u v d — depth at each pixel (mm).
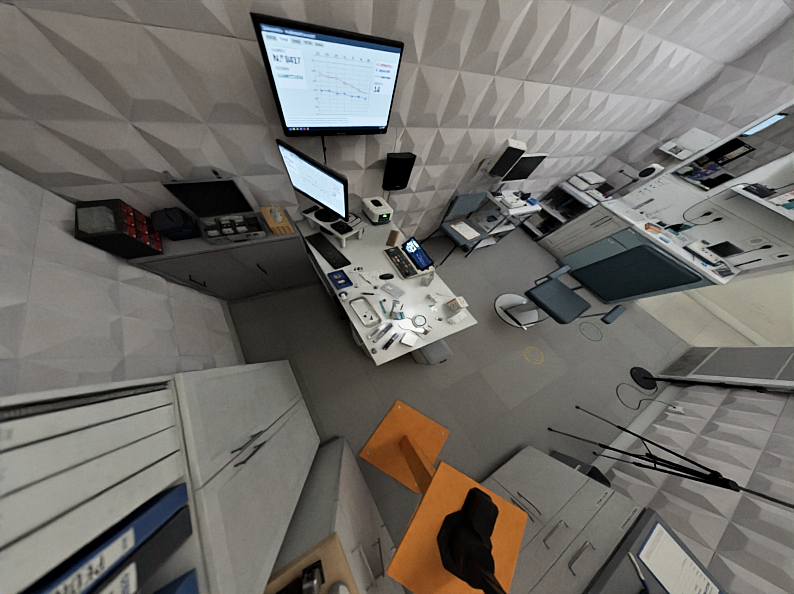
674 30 1081
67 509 296
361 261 1286
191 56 593
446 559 637
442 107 1011
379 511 1208
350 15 622
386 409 1490
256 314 1687
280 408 1001
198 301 1296
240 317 1652
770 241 1641
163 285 1060
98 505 326
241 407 742
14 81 524
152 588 384
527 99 1134
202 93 669
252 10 555
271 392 1012
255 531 541
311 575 519
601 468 1473
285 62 602
